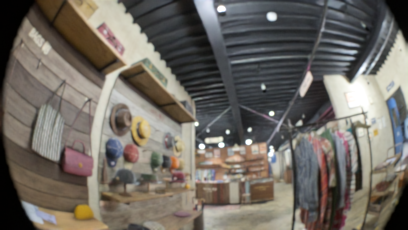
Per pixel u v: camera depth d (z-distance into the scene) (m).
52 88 0.467
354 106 1.917
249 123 4.977
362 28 0.883
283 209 2.816
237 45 1.960
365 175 1.276
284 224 1.856
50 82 0.442
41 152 0.299
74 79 0.673
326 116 4.526
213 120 4.711
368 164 1.327
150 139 1.638
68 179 0.502
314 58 2.003
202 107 3.835
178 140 2.269
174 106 1.958
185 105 2.195
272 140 8.212
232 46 1.982
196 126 5.228
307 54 1.877
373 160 1.274
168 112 2.136
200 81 2.687
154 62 1.919
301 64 2.217
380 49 0.932
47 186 0.286
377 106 1.586
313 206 0.568
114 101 1.130
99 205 0.696
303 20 1.344
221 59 1.825
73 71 0.654
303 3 1.047
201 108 3.837
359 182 0.511
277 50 1.985
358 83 2.021
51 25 0.294
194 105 3.515
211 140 5.115
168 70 2.348
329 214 0.495
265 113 4.183
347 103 2.017
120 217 0.846
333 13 1.012
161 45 1.866
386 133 1.215
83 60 0.742
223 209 3.835
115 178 0.885
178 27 1.608
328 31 1.297
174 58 2.182
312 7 1.041
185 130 2.792
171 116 2.255
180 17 1.417
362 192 1.148
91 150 0.744
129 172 0.938
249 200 4.131
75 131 0.672
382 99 1.520
